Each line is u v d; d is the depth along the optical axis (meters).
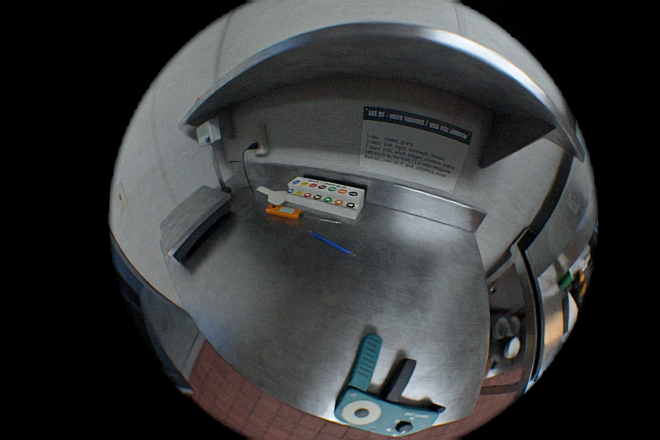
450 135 0.300
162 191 0.284
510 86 0.050
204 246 0.314
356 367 0.150
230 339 0.162
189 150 0.380
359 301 0.267
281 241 0.366
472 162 0.318
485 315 0.214
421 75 0.174
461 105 0.236
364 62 0.158
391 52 0.105
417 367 0.161
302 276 0.299
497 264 0.481
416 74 0.176
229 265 0.289
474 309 0.233
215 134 0.308
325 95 0.335
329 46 0.096
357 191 0.448
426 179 0.405
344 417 0.073
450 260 0.342
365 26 0.058
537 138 0.079
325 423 0.273
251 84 0.197
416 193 0.426
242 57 0.229
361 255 0.351
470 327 0.202
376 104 0.320
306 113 0.387
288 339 0.196
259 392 0.378
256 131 0.438
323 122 0.395
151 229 0.234
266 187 0.569
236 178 0.647
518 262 0.319
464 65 0.073
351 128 0.386
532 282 0.221
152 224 0.240
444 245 0.382
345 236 0.394
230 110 0.421
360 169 0.460
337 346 0.198
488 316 0.209
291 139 0.463
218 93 0.155
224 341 0.153
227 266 0.285
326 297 0.269
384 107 0.319
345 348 0.196
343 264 0.330
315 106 0.365
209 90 0.130
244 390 0.338
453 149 0.320
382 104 0.315
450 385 0.112
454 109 0.253
